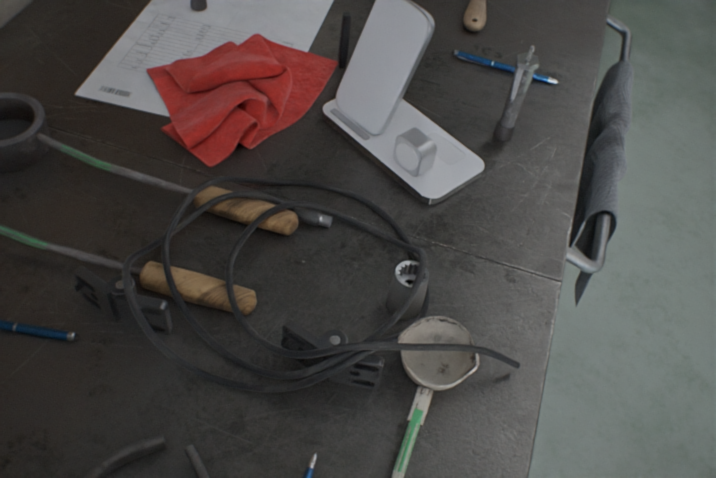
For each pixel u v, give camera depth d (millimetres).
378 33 700
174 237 636
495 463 529
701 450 1457
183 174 686
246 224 654
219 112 701
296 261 632
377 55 706
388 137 731
